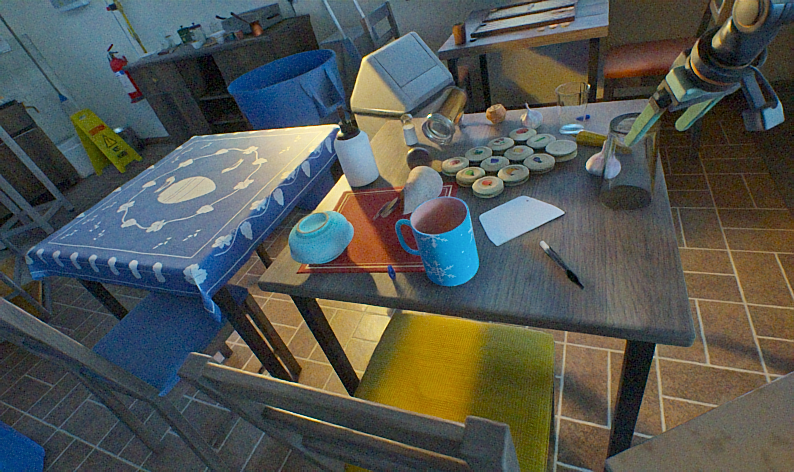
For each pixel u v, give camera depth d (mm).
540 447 715
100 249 1113
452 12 2523
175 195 1278
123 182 3770
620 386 697
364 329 1644
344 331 1662
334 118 2222
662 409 1141
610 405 1183
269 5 2826
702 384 1166
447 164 967
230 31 2803
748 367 1171
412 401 837
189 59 3065
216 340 1202
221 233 1012
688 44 1877
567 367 1306
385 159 1111
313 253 769
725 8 1561
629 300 574
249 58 2696
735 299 1345
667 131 2208
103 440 1536
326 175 2336
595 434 1133
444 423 350
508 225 763
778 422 445
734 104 2251
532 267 668
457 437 340
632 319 549
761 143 1926
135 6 3373
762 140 1941
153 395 1027
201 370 470
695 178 1857
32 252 1207
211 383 482
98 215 1308
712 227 1608
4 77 3941
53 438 1604
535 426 741
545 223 744
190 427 1132
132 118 4360
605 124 966
